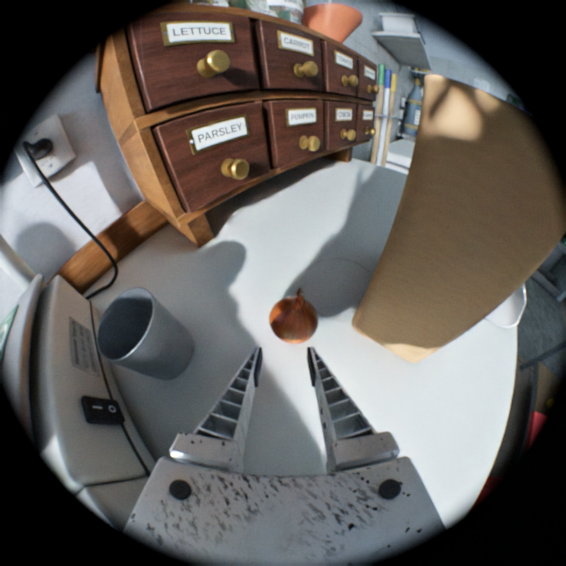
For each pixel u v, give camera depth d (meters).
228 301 0.203
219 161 0.165
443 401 0.109
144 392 0.139
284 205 0.324
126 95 0.071
